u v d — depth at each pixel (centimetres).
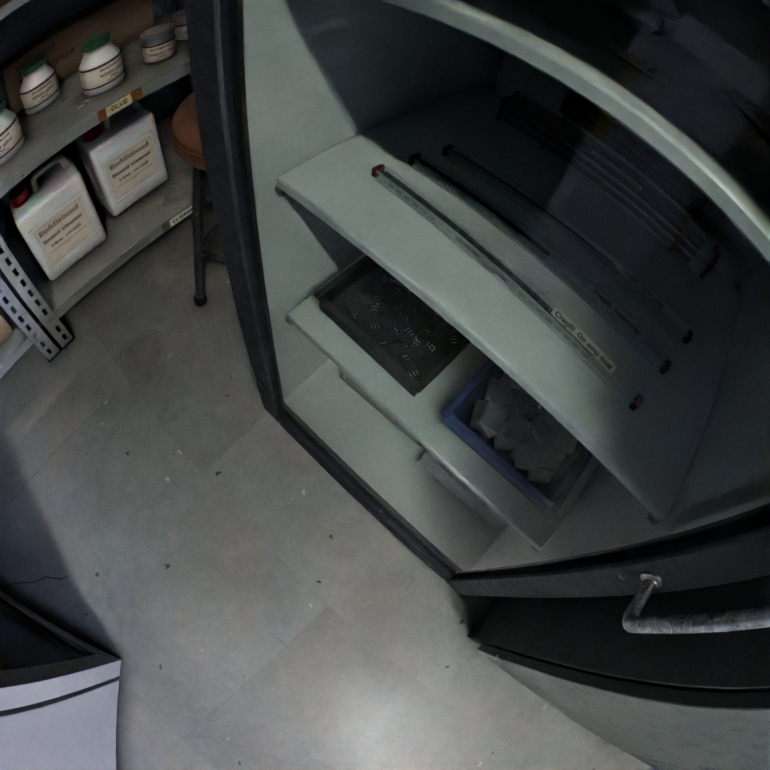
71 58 60.1
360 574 82.2
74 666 49.9
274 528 83.6
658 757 44.6
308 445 78.9
